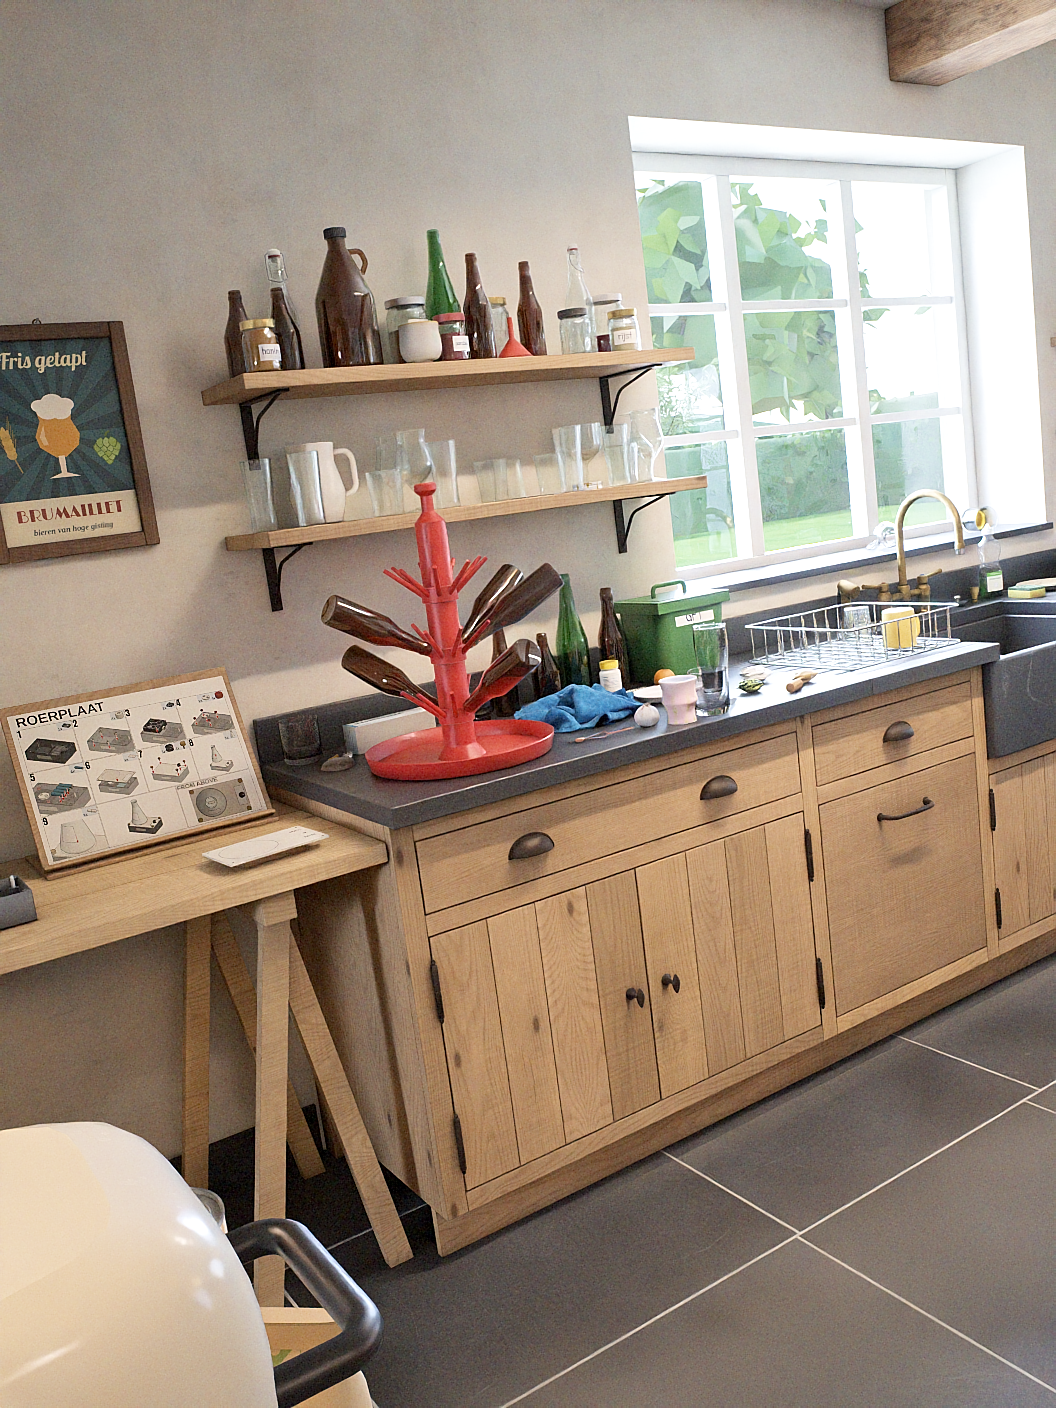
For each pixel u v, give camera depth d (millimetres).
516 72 2861
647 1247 2293
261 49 2529
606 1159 2543
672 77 3107
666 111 3105
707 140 3360
